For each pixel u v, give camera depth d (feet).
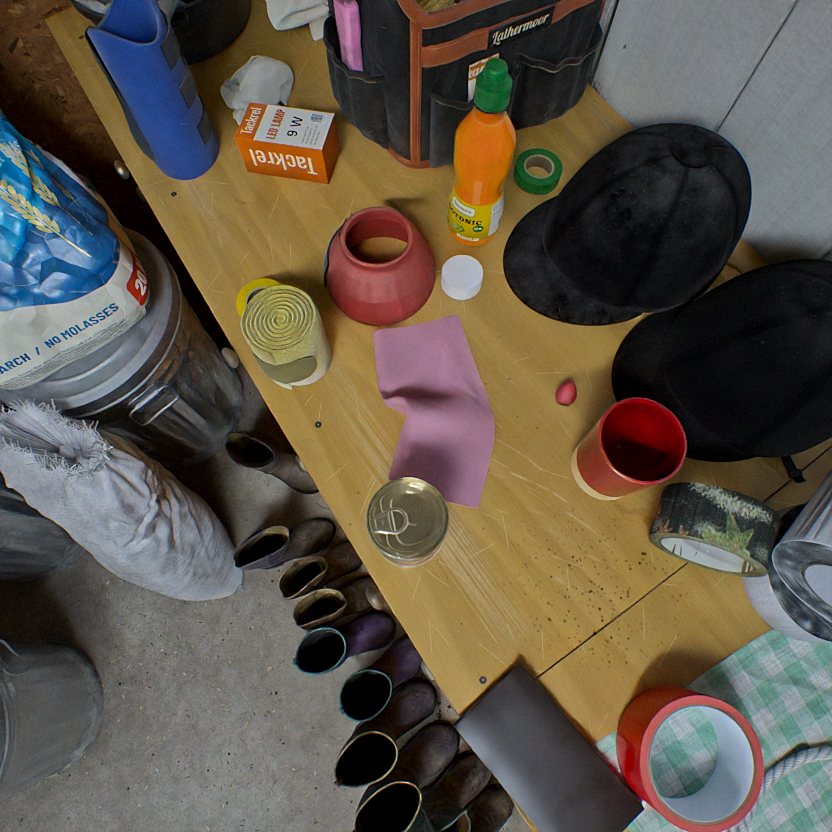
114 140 2.487
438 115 2.093
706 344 1.784
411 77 1.980
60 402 3.188
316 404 2.078
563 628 1.830
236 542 4.774
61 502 3.119
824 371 1.585
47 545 4.216
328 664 4.187
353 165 2.430
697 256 1.884
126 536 3.271
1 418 2.993
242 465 4.105
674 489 1.744
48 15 2.778
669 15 2.045
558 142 2.475
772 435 1.799
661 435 1.777
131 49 1.808
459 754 4.221
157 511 3.345
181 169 2.339
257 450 4.926
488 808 3.973
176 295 3.484
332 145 2.325
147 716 4.332
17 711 3.306
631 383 2.050
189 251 2.291
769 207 2.141
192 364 3.913
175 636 4.528
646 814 1.648
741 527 1.578
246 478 4.951
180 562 3.931
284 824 4.097
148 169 2.430
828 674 1.772
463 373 2.109
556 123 2.511
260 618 4.578
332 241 2.103
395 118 2.191
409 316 2.171
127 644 4.504
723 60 1.963
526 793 1.642
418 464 1.962
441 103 2.025
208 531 4.169
